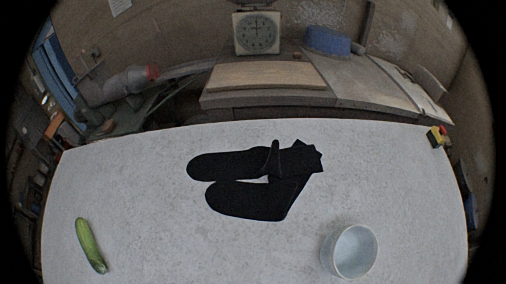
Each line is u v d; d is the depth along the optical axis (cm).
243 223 22.4
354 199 22.7
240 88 44.5
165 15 60.6
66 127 48.8
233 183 26.0
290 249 19.7
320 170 26.2
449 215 13.2
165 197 25.2
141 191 25.9
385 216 19.8
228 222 22.6
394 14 40.3
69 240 16.4
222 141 31.5
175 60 92.6
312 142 30.0
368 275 14.7
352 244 17.8
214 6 62.0
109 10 38.5
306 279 16.7
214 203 24.2
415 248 14.0
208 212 23.6
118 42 65.1
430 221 15.5
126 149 32.7
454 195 15.2
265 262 18.9
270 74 46.3
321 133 31.2
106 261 16.6
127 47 71.9
